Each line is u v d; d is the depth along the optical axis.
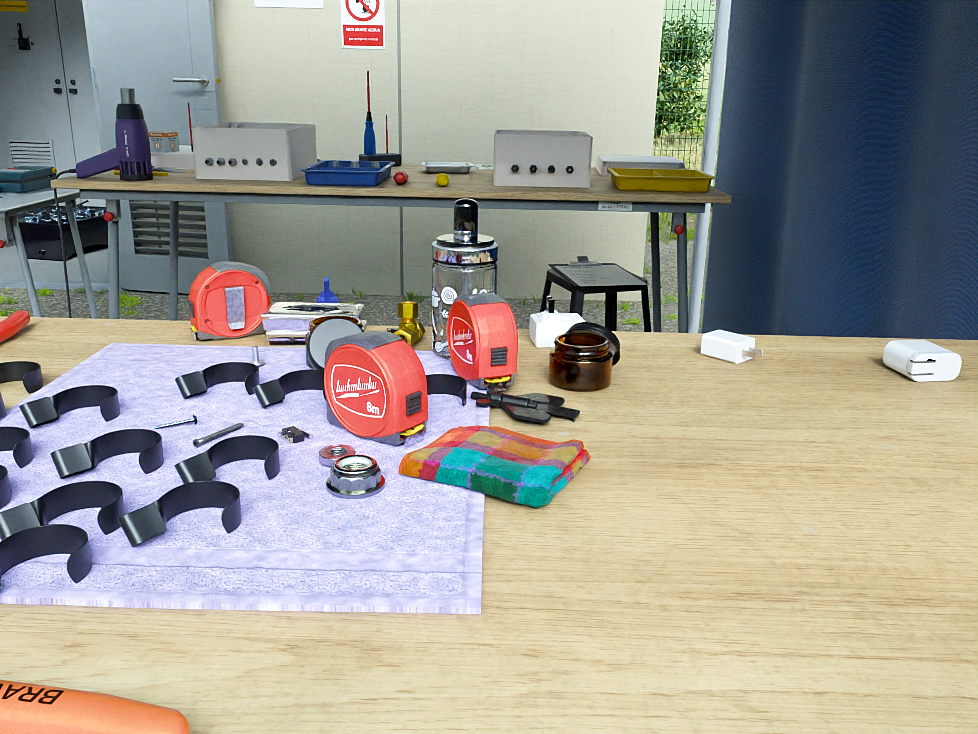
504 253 4.495
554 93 4.245
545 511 0.584
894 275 1.645
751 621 0.468
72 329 0.977
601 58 4.190
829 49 1.857
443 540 0.536
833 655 0.442
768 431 0.727
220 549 0.521
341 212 4.446
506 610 0.473
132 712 0.357
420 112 4.285
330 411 0.700
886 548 0.546
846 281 1.814
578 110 4.267
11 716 0.360
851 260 1.793
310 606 0.468
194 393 0.755
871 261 1.730
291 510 0.569
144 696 0.403
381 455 0.655
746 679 0.423
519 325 4.055
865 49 1.705
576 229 4.448
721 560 0.528
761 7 2.374
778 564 0.525
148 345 0.910
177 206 2.939
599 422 0.739
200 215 4.325
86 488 0.562
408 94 4.260
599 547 0.540
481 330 0.777
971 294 1.289
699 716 0.397
